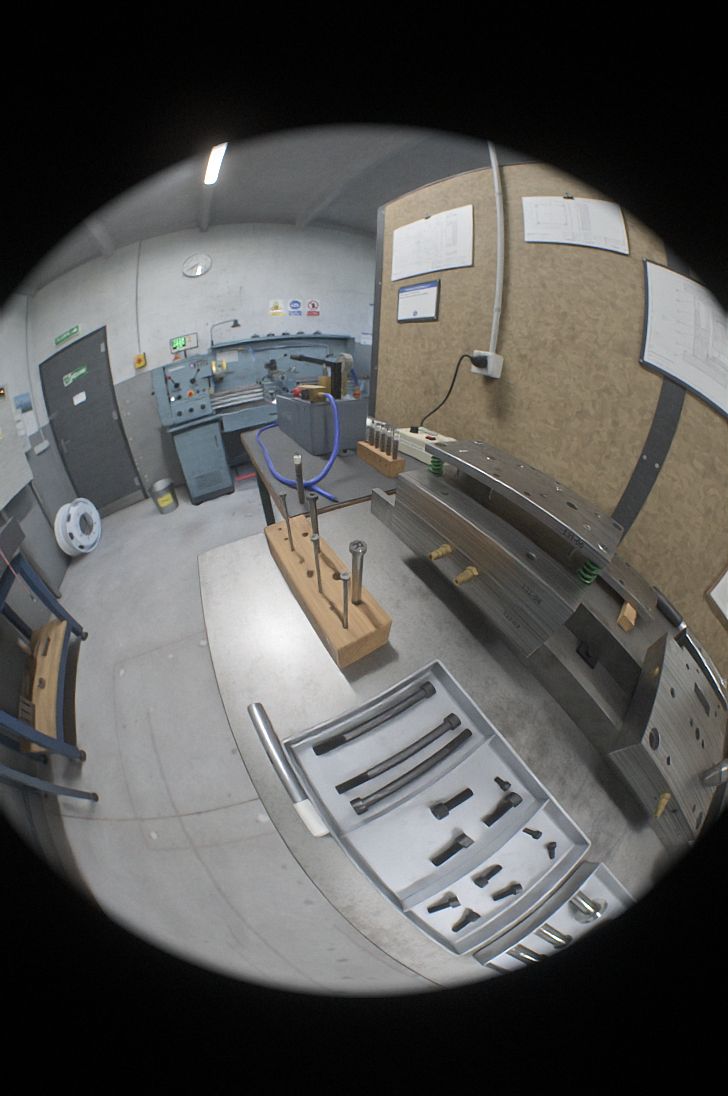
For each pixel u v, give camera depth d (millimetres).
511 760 160
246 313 1481
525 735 188
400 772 172
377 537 416
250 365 1799
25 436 549
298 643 273
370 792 158
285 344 1810
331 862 105
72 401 961
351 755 184
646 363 168
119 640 970
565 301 238
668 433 204
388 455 579
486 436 675
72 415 1045
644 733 87
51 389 686
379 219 374
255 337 1593
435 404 792
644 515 330
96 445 1424
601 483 415
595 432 377
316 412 592
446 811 131
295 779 157
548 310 293
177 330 1246
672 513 257
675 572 271
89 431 1286
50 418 851
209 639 265
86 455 1394
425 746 183
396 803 145
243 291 1284
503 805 130
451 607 316
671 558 279
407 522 321
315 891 314
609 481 393
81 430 1212
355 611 250
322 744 185
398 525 342
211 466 1823
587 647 251
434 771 171
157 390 1200
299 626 290
